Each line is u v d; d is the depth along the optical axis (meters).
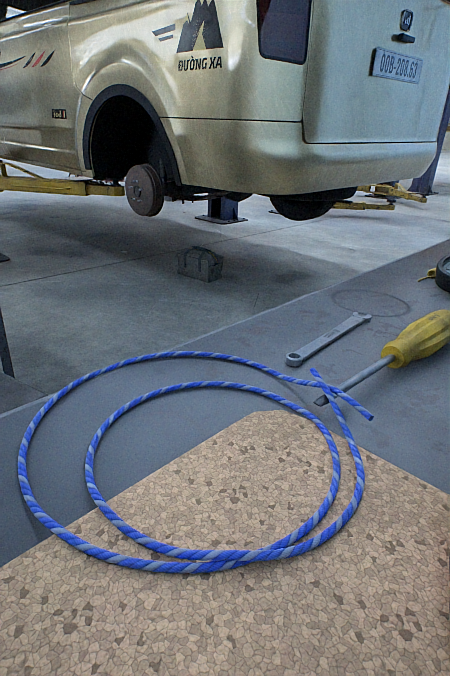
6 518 0.213
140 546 0.196
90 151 2.728
